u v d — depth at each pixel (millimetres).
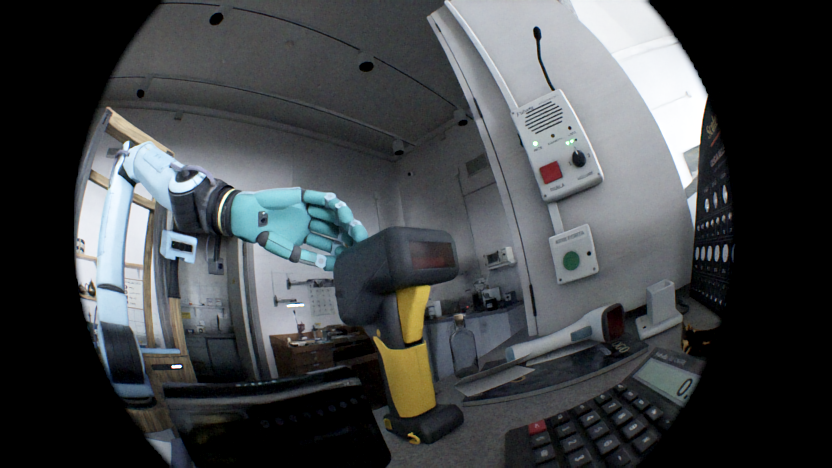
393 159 4419
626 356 174
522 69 460
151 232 583
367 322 230
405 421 192
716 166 91
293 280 2610
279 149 2905
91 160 202
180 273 3335
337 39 1676
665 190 252
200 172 273
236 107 2434
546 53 413
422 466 134
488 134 525
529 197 456
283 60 2058
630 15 993
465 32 567
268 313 2286
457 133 3562
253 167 2592
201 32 1198
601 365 192
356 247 230
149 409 158
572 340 294
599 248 353
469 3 554
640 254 291
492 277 3058
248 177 2521
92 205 828
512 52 474
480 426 186
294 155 3049
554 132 389
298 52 2025
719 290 79
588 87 356
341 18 1759
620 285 315
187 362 442
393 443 181
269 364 2085
